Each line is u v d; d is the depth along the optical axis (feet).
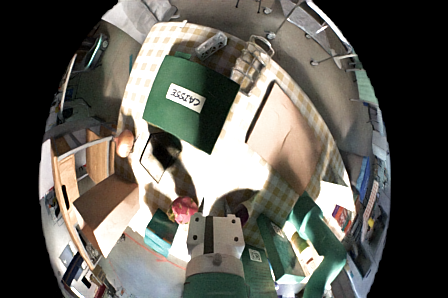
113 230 0.722
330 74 1.744
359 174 1.490
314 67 1.932
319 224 0.790
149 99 0.644
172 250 1.507
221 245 0.408
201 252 0.393
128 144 0.849
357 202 1.517
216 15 1.675
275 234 1.001
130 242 5.230
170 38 0.612
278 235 1.030
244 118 0.919
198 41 0.651
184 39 0.633
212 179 1.119
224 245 0.412
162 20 1.456
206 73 0.594
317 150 0.886
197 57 0.723
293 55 1.997
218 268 0.324
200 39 0.642
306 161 0.942
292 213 1.203
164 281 6.476
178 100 0.659
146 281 7.075
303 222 0.988
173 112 0.689
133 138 0.928
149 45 0.610
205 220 0.527
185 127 0.726
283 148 0.923
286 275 0.592
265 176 1.089
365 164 1.132
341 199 0.856
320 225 0.773
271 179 1.097
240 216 1.038
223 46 0.672
